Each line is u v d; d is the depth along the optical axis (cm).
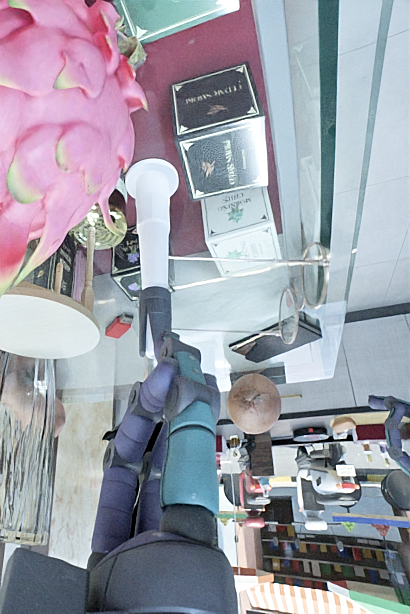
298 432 221.3
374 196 142.1
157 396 12.1
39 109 12.7
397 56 98.9
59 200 14.2
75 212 15.8
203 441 10.1
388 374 188.8
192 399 11.0
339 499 406.6
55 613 8.1
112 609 8.2
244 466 550.8
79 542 188.1
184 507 9.1
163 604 7.5
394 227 154.9
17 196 13.0
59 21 12.8
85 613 8.4
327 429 221.0
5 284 15.3
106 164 14.2
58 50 12.4
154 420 13.0
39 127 12.8
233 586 8.0
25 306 24.4
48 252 17.0
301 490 517.8
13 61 11.9
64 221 14.8
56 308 24.2
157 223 22.7
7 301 24.1
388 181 135.1
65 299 24.0
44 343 29.1
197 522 8.8
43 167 13.1
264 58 19.2
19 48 12.1
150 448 44.8
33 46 12.1
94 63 12.8
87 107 13.2
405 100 108.8
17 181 12.9
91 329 26.2
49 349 30.0
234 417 50.3
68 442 196.5
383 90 107.3
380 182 136.1
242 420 49.1
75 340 28.0
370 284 192.0
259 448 233.4
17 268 15.2
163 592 7.6
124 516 12.0
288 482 910.5
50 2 12.9
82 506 197.1
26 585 8.3
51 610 8.1
